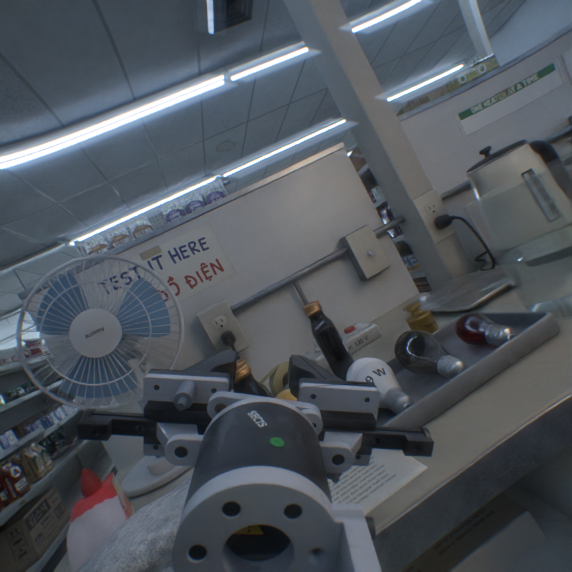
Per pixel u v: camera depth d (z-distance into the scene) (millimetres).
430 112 999
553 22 5797
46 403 4287
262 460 127
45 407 4242
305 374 241
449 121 1009
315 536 122
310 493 120
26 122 2806
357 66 866
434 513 287
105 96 2921
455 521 290
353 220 936
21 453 3062
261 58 3399
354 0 3407
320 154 927
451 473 296
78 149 3394
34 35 2283
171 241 845
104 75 2718
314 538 123
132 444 803
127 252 827
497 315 494
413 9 4129
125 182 4511
